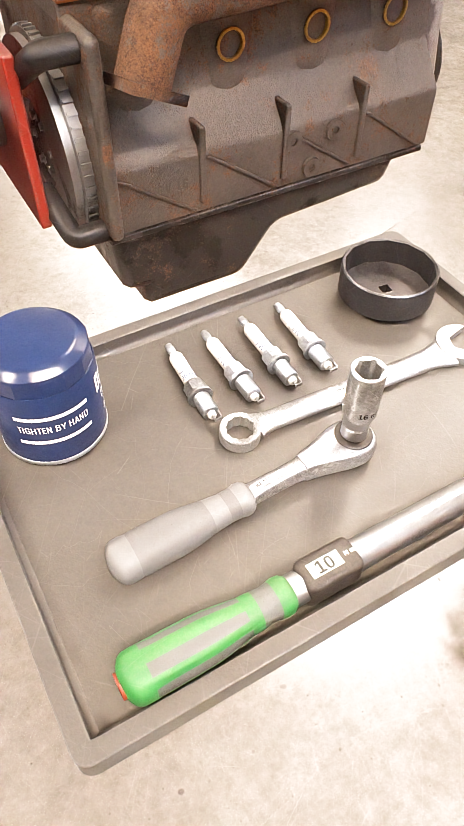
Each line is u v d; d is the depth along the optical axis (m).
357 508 0.440
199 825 0.979
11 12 0.729
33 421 0.421
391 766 1.033
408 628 1.180
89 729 0.346
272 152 0.761
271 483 0.430
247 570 0.410
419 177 2.195
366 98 0.773
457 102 2.565
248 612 0.365
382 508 0.441
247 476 0.457
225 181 0.755
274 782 1.017
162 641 0.350
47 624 0.383
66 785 1.012
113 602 0.395
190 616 0.366
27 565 0.410
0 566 0.396
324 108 0.766
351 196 2.114
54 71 0.648
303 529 0.429
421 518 0.408
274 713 1.083
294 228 1.994
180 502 0.442
